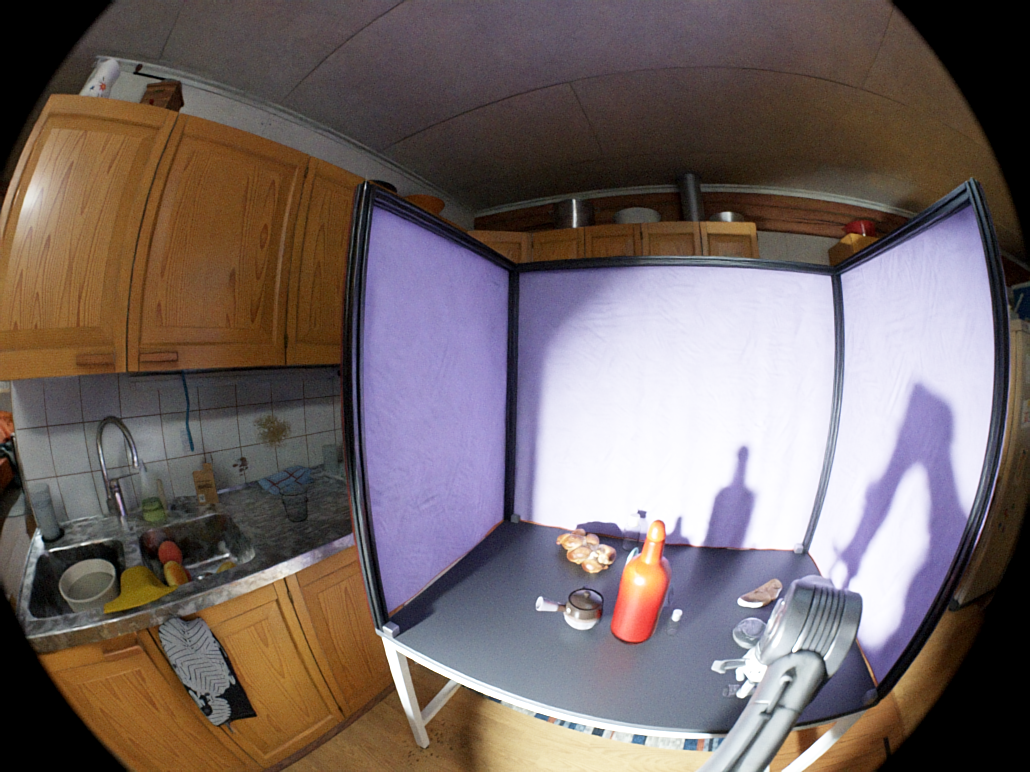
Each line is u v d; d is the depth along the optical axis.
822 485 0.715
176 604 0.336
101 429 0.425
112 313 0.394
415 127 1.213
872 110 0.382
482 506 1.095
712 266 0.890
